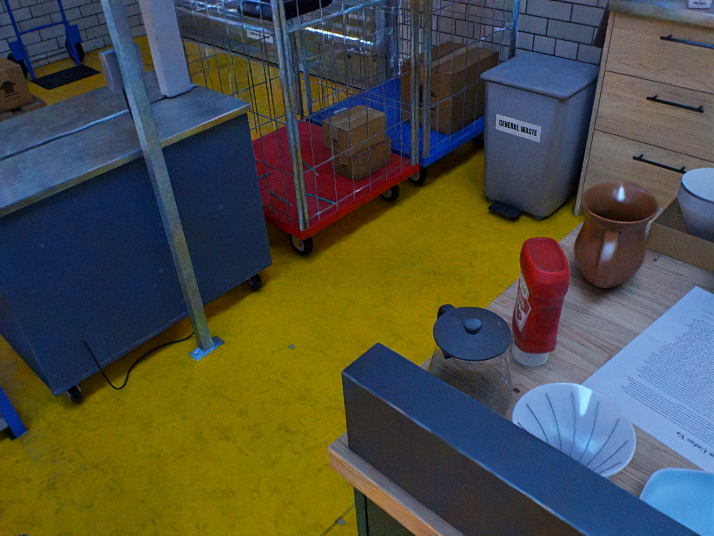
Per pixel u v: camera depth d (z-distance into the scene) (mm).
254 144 3036
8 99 3709
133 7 5192
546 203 2662
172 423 1942
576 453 679
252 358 2153
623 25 2223
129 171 1795
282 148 2985
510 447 564
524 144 2567
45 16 4718
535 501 521
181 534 1641
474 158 3234
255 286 2425
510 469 546
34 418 1985
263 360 2143
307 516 1666
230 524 1658
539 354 802
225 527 1652
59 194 1666
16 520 1696
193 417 1957
